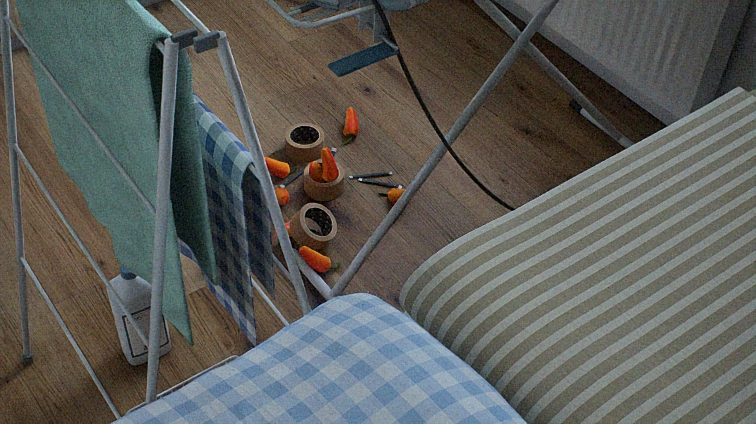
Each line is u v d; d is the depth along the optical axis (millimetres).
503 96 2647
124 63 1096
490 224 1432
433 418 1153
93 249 2195
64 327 1662
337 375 1202
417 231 2272
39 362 1971
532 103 2630
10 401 1903
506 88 2673
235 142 1262
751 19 2236
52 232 2227
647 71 2412
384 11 1421
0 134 2461
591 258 1394
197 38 1005
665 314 1328
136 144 1191
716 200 1489
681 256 1406
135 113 1145
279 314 1700
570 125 2570
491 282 1354
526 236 1418
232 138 1268
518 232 1423
